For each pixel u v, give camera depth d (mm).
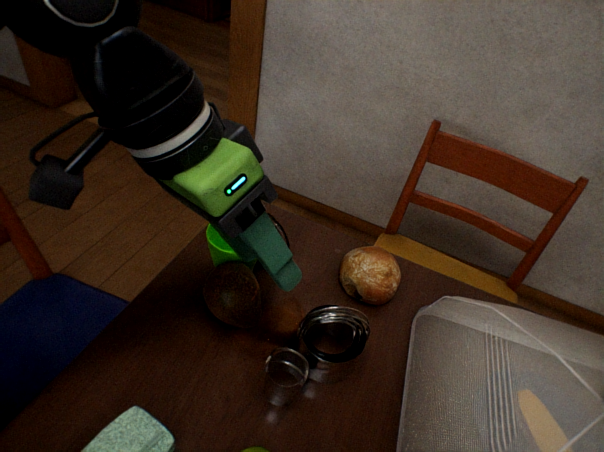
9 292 1323
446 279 706
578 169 1388
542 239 1041
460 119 1432
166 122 240
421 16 1286
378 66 1426
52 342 759
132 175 1869
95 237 1560
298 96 1605
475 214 1111
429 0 1252
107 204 1702
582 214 1475
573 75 1233
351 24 1375
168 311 553
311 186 1846
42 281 857
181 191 281
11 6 185
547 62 1237
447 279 706
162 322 539
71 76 2158
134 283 1442
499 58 1277
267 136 1771
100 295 860
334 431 479
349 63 1456
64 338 769
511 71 1286
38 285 847
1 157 1785
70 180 249
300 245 697
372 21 1346
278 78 1590
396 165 1630
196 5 3556
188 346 521
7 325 768
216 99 2560
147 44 220
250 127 1760
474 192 1577
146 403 460
